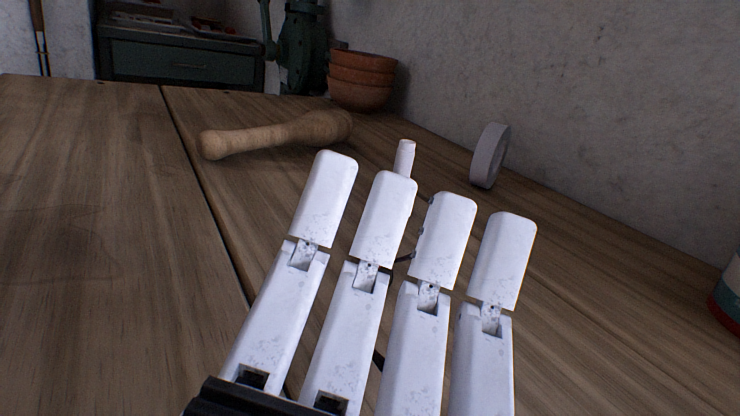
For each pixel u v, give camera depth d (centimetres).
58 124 43.9
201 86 209.6
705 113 38.3
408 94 77.2
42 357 17.6
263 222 31.4
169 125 49.8
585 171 48.4
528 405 19.4
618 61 44.6
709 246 38.6
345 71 69.2
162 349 18.9
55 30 117.7
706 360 24.8
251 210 32.9
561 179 51.1
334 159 12.9
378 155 52.5
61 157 36.4
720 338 27.1
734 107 36.5
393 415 10.1
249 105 66.3
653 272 34.4
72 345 18.4
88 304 20.8
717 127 37.6
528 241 13.0
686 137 39.7
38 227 26.2
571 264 33.3
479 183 45.6
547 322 25.6
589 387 21.1
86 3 118.4
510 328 12.6
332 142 50.2
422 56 73.1
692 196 39.5
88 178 33.5
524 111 55.3
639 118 43.1
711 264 38.6
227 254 27.2
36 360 17.4
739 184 36.5
